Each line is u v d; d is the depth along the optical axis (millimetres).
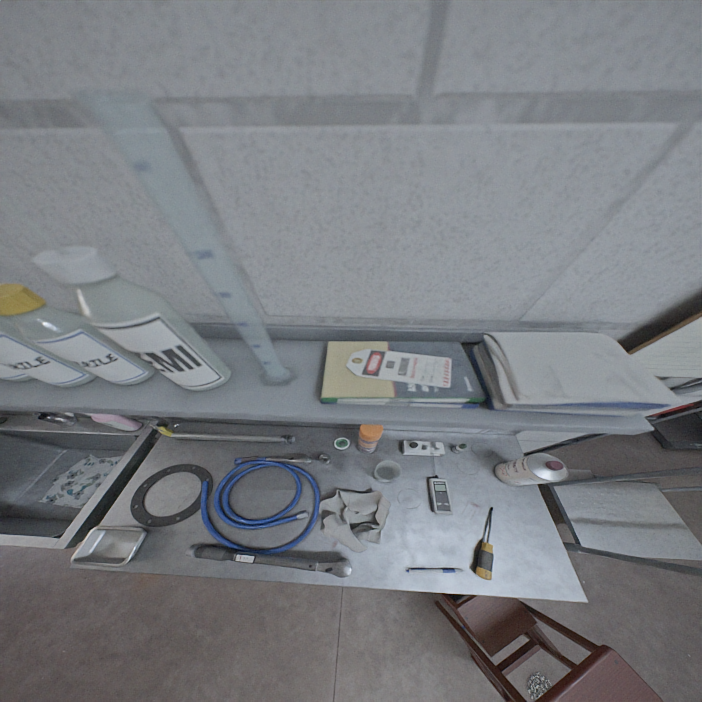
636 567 1211
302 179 190
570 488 1012
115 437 799
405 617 1094
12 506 849
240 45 135
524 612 798
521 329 334
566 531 1319
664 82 140
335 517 558
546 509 608
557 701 523
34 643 1046
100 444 912
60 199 212
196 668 995
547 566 530
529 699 936
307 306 314
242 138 170
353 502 581
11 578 1197
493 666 675
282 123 163
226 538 570
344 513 566
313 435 757
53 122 168
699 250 226
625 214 202
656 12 121
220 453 717
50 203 215
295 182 192
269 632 1064
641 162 172
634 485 1018
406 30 129
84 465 949
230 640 1049
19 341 243
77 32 134
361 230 224
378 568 530
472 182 187
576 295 278
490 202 199
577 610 1106
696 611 1101
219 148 176
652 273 249
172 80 148
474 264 249
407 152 173
